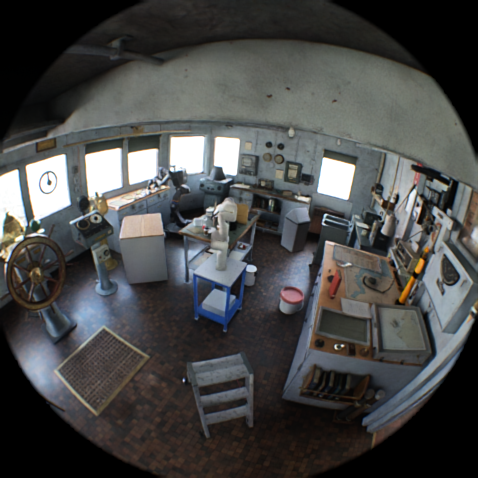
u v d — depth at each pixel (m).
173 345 2.294
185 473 0.970
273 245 4.592
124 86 0.376
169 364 2.054
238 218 3.279
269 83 0.287
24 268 1.383
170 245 4.243
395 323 1.329
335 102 0.263
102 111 0.425
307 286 3.471
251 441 1.344
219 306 2.528
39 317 2.077
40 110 0.490
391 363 1.102
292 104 0.289
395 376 1.153
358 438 1.217
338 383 1.251
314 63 0.246
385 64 0.199
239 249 3.761
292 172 4.648
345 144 4.040
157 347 2.229
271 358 2.253
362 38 0.167
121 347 2.105
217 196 5.135
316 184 4.646
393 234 1.937
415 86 0.192
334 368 1.332
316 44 0.229
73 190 3.002
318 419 1.522
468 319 0.666
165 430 1.353
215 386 1.888
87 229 2.376
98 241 2.466
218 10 0.166
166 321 2.604
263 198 4.980
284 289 2.981
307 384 1.300
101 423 1.213
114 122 0.424
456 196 1.123
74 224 2.304
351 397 1.183
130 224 3.150
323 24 0.166
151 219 3.359
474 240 0.876
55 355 1.696
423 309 1.437
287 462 1.115
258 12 0.167
